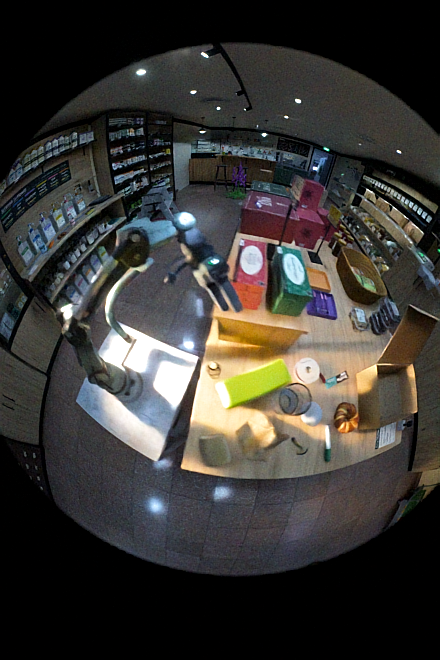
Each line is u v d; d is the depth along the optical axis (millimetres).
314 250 925
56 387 833
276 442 320
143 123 1080
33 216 504
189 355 609
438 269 1112
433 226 947
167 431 435
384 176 1926
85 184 1051
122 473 607
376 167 1779
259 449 318
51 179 489
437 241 995
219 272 266
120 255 179
